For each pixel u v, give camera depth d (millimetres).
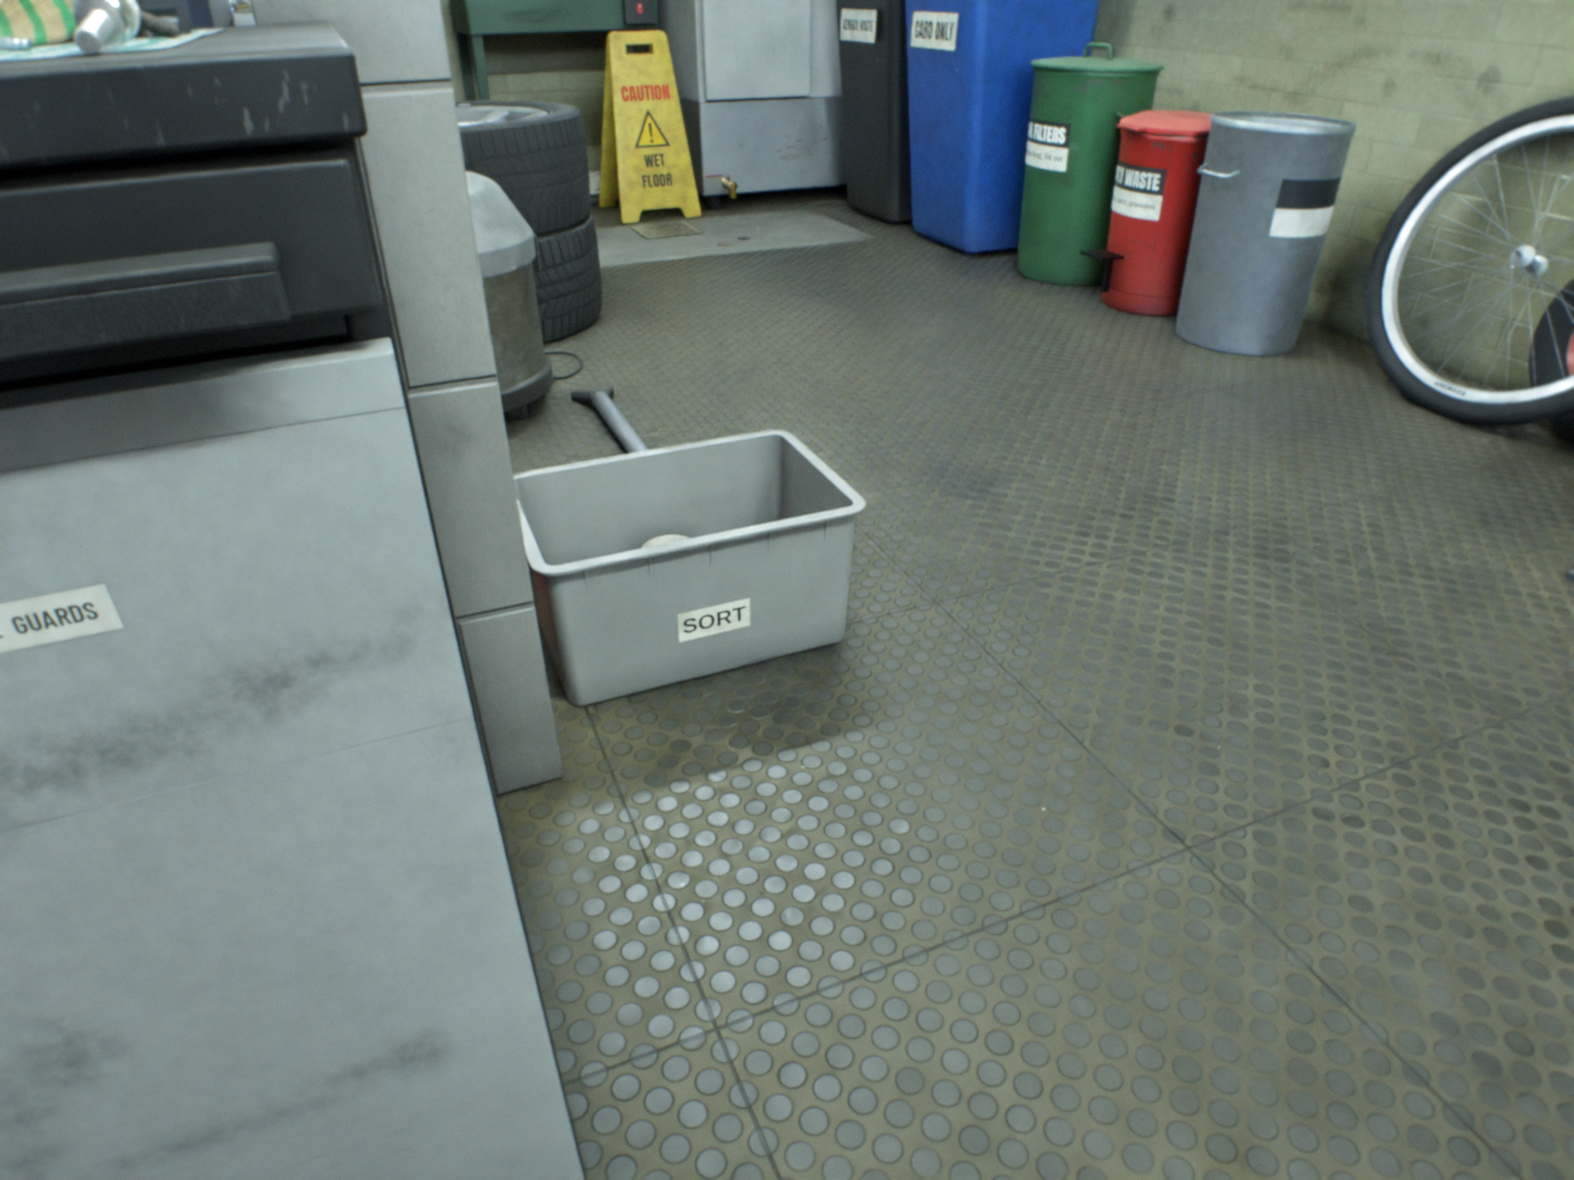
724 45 3372
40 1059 416
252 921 426
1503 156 1976
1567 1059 767
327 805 412
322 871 428
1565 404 1751
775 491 1398
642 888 933
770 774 1068
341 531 357
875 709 1163
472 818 446
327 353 335
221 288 284
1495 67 1946
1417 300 2229
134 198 282
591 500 1294
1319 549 1489
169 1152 474
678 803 1030
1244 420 1930
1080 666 1234
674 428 1887
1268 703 1169
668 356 2249
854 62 3340
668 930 891
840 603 1240
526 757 1026
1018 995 832
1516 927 882
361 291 320
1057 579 1413
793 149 3681
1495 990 825
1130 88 2499
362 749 406
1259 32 2449
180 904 407
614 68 3353
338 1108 506
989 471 1723
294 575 358
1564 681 1201
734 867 955
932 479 1695
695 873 949
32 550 317
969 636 1291
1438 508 1609
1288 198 2073
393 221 728
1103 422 1916
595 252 2419
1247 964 855
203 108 275
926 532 1533
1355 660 1243
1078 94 2517
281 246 304
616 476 1292
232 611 355
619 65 3357
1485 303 2084
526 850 973
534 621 949
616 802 1031
